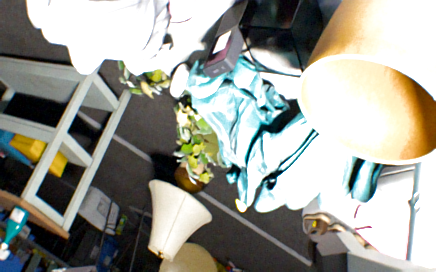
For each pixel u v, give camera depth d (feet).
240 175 2.571
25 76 9.747
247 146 2.428
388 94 1.664
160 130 9.764
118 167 13.615
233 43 1.984
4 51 10.384
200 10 2.328
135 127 10.320
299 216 9.946
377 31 1.270
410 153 1.519
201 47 2.588
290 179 2.285
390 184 2.839
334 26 1.392
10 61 9.446
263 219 11.214
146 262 27.283
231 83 2.425
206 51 2.596
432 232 1.679
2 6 8.558
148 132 10.188
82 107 10.915
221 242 14.936
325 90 1.647
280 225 10.981
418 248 1.698
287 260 13.056
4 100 10.730
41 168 7.395
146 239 21.081
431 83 1.220
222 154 2.859
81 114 11.356
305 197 2.414
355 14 1.350
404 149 1.547
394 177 2.825
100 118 10.936
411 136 1.544
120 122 10.515
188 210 7.484
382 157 1.591
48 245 33.642
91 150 13.523
